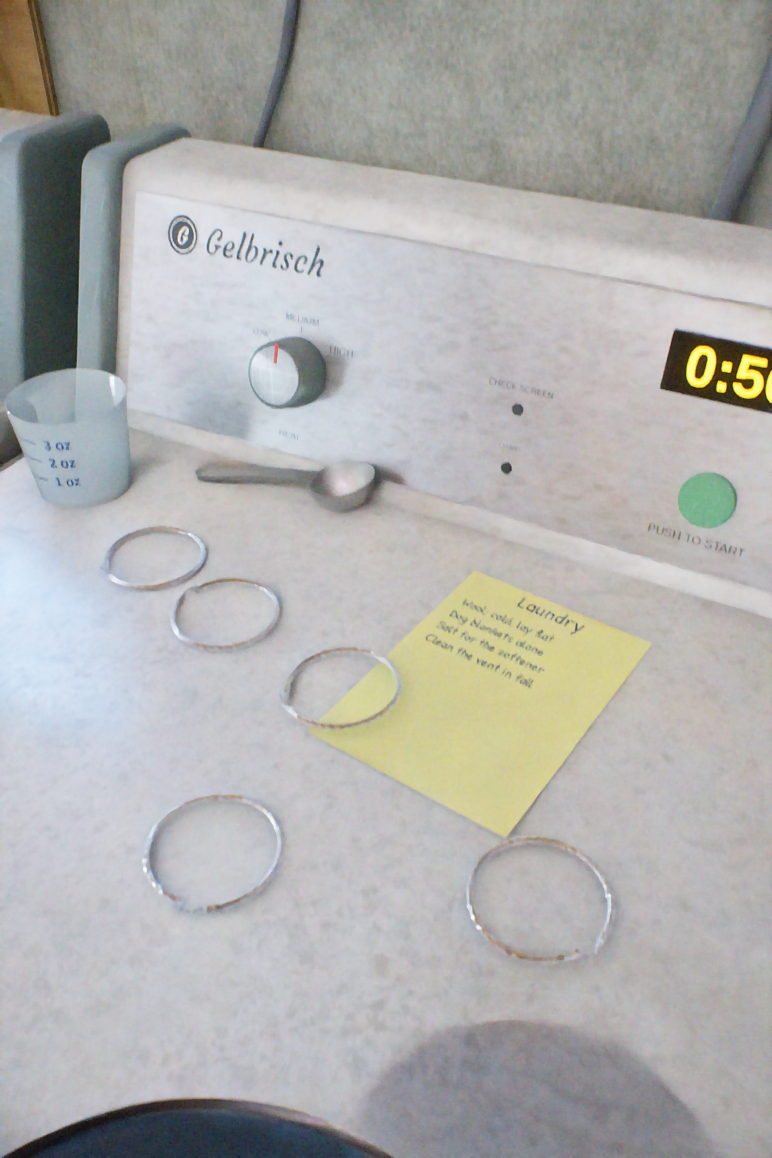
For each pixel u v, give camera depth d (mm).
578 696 461
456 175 720
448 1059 332
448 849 397
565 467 529
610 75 635
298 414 594
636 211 527
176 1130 163
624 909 375
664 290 482
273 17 720
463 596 518
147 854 391
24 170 626
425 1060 332
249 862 392
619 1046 335
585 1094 323
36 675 475
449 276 528
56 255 668
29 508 583
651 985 352
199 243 592
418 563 540
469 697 461
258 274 580
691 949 362
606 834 402
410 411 560
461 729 446
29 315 663
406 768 428
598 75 639
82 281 625
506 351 526
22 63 834
